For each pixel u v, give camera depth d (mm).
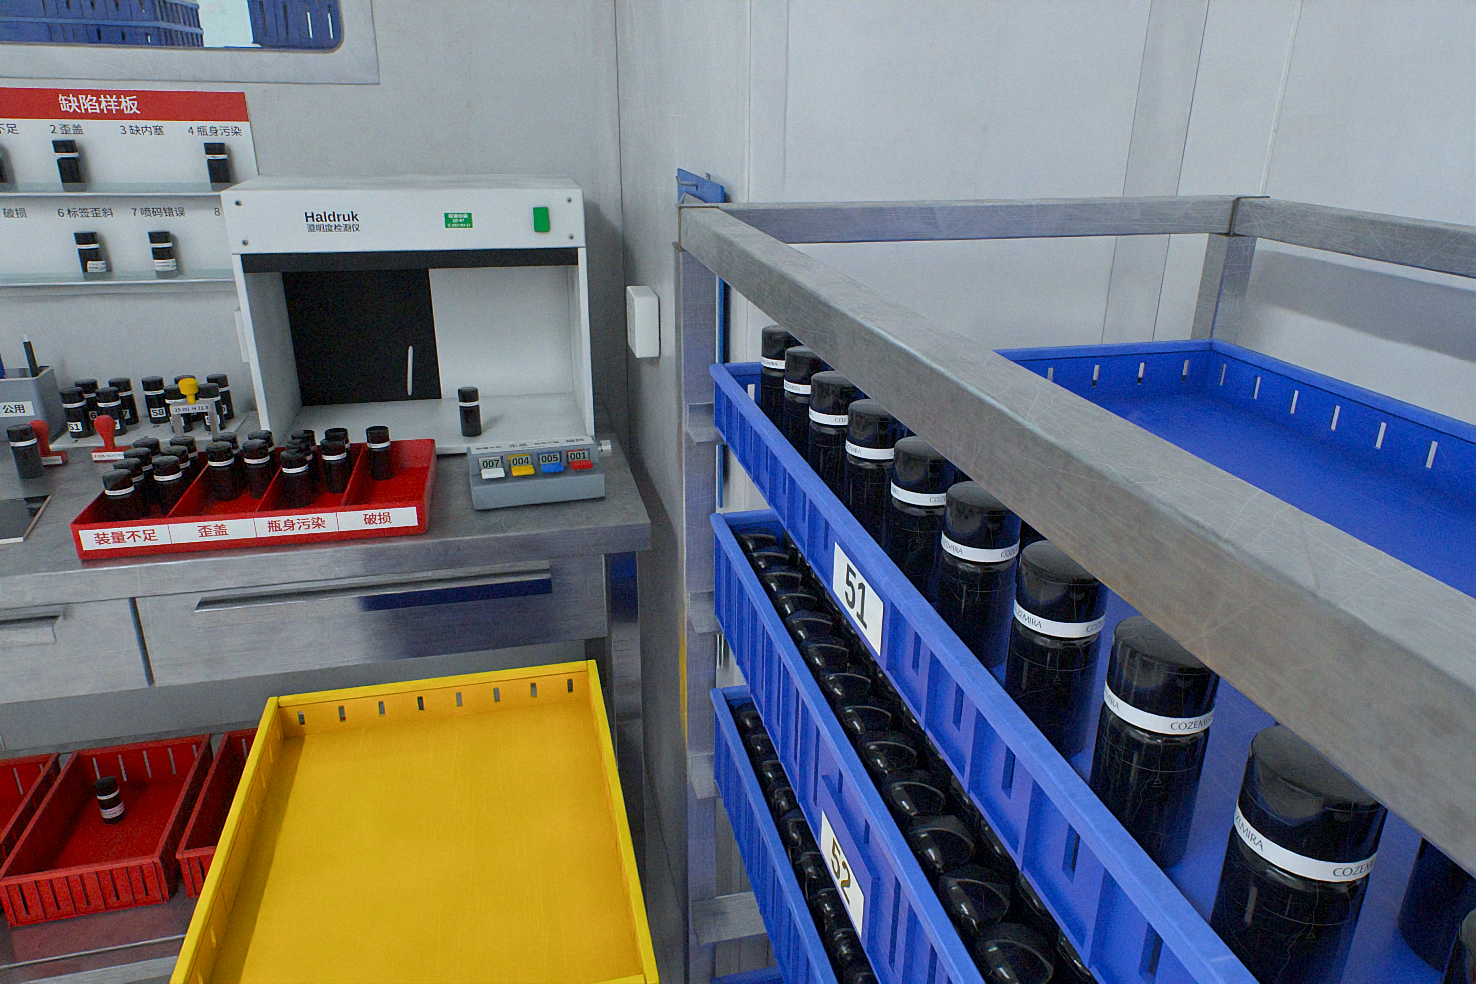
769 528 737
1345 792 227
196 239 1615
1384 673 146
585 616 1322
